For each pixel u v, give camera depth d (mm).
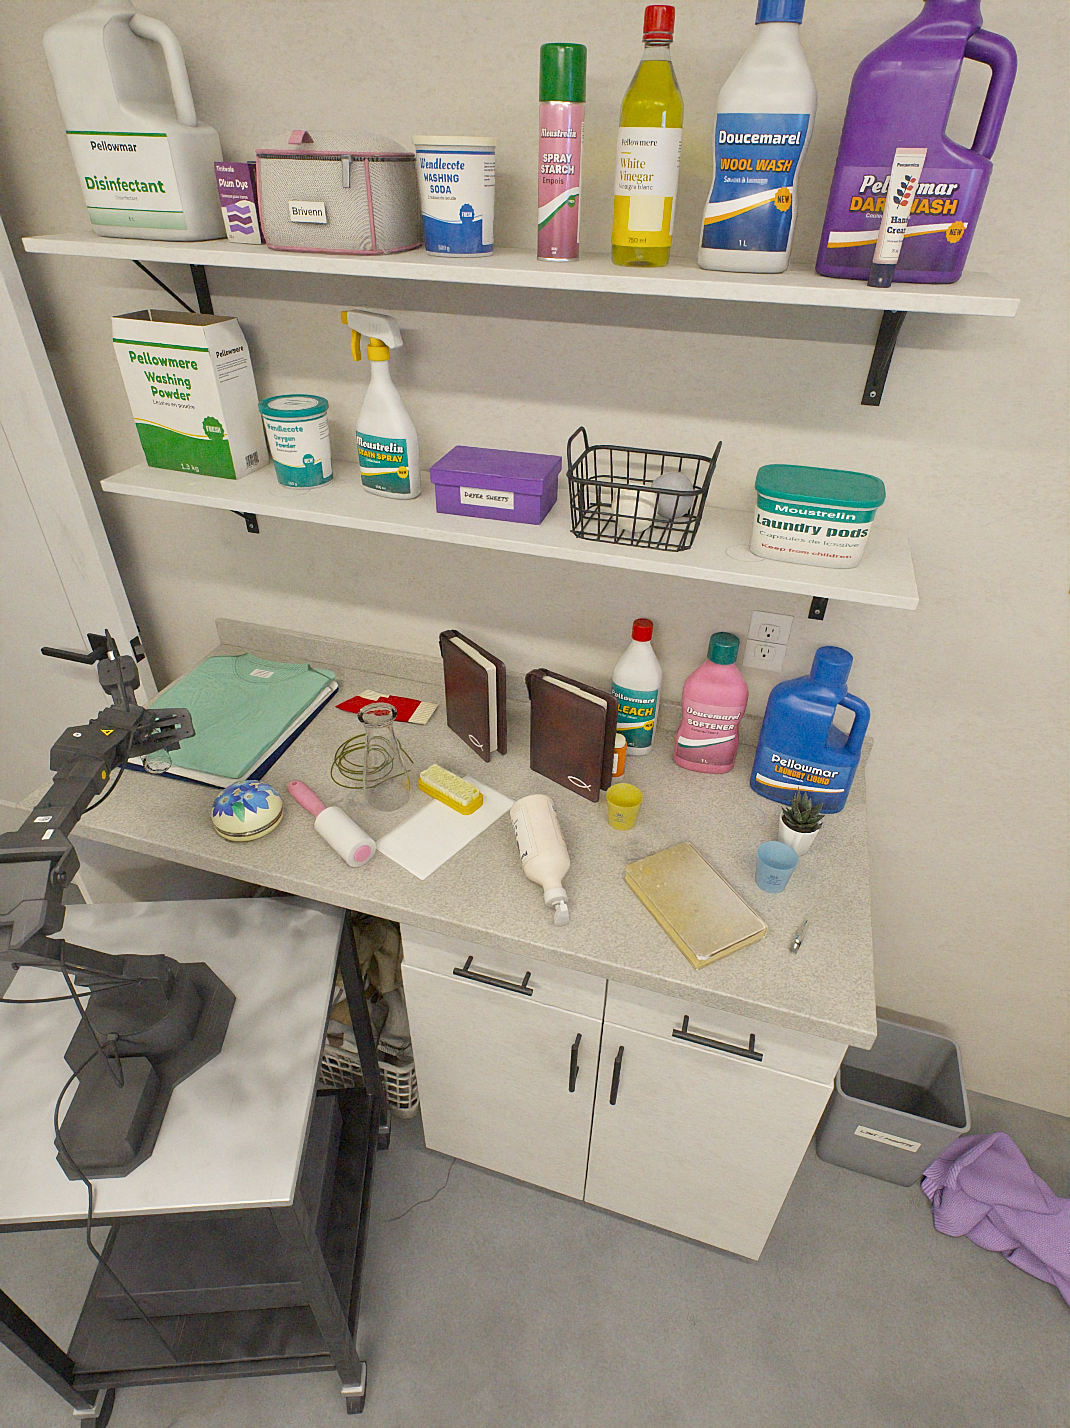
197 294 1333
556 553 1143
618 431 1257
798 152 884
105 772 941
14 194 1337
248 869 1224
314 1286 1081
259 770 1388
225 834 1239
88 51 1006
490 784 1391
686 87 993
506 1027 1317
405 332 1270
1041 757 1355
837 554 1082
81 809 885
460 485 1194
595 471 1246
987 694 1321
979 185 844
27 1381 1415
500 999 1276
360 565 1554
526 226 1133
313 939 1230
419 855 1247
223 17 1101
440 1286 1540
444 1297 1526
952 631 1278
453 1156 1737
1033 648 1255
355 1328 1319
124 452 1571
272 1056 1071
